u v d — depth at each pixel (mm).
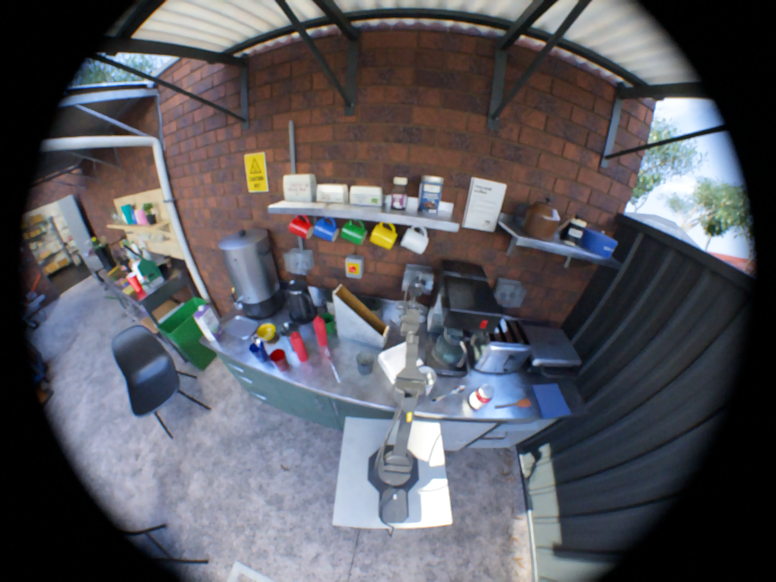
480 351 838
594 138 538
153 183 1051
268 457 1004
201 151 874
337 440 1213
